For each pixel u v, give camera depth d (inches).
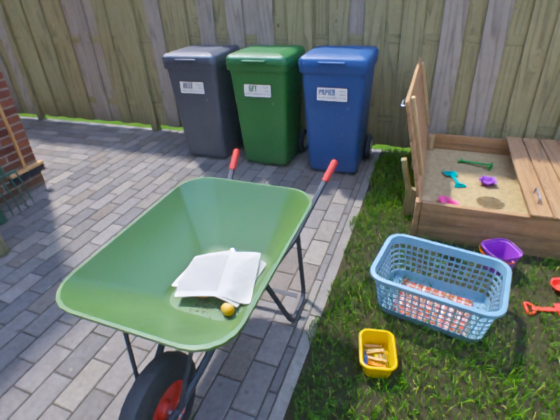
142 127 165.03
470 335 64.43
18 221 104.01
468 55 107.56
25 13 155.96
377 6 108.99
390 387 57.48
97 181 122.46
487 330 60.85
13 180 110.39
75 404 57.63
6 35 164.63
